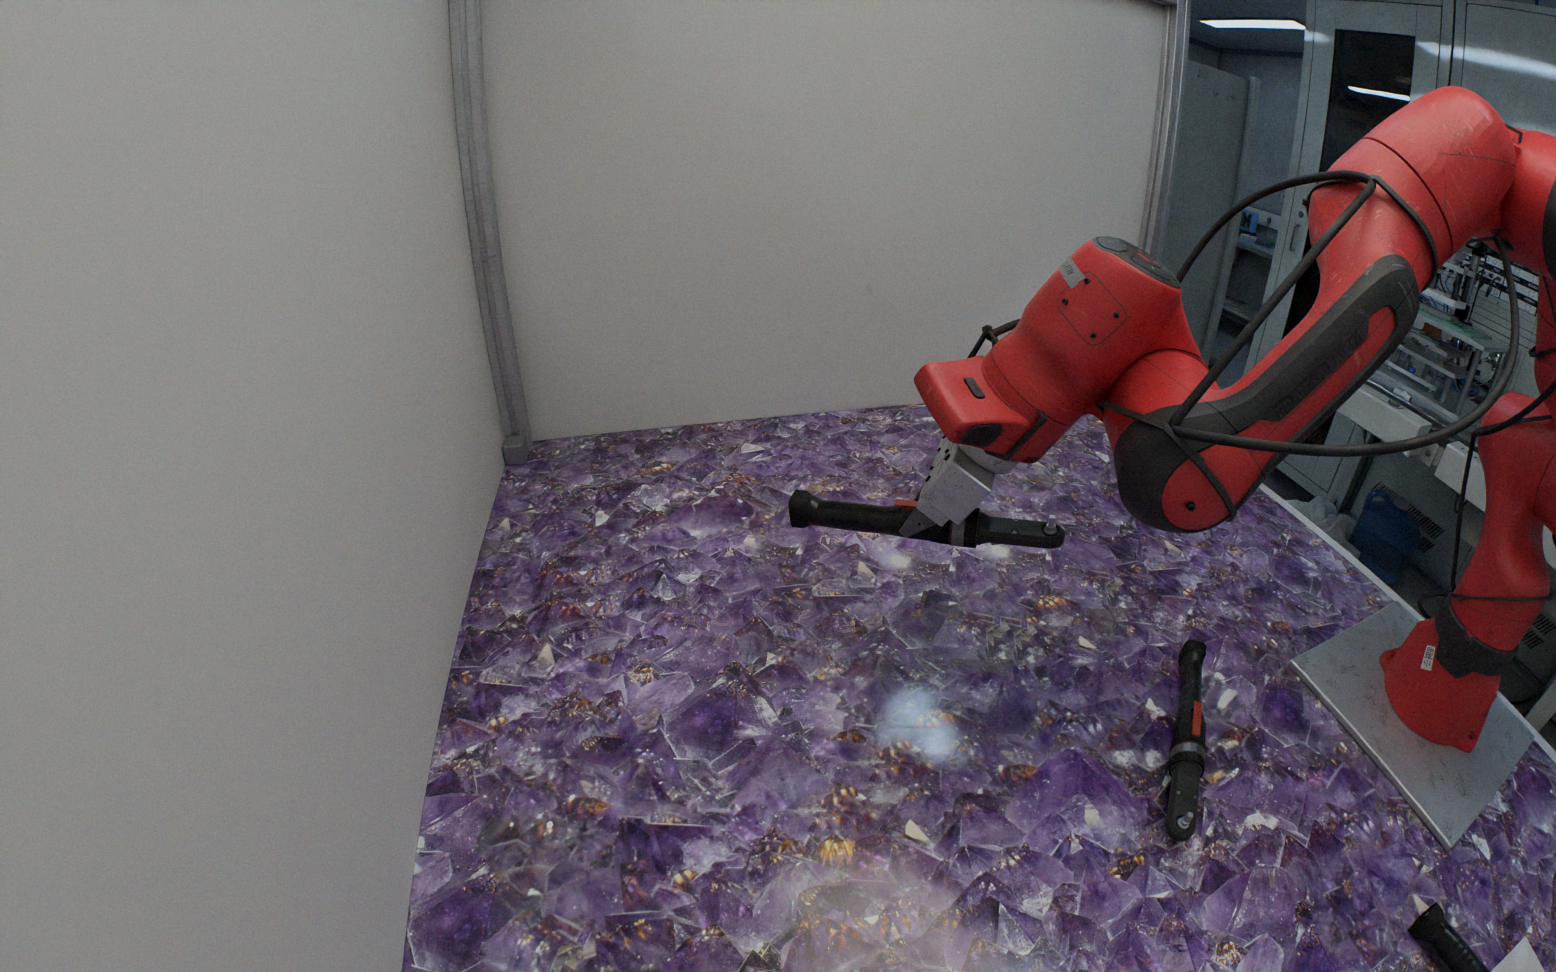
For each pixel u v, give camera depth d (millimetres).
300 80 348
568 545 832
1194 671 580
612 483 970
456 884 416
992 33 893
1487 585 396
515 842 460
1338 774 458
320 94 383
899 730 581
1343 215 280
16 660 116
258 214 318
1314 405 310
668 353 1066
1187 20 882
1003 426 438
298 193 370
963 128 971
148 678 194
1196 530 365
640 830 483
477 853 445
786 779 534
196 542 251
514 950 374
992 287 1133
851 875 450
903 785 526
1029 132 993
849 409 1197
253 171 306
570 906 415
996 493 948
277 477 344
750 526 877
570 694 613
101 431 183
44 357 146
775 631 702
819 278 1057
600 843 469
